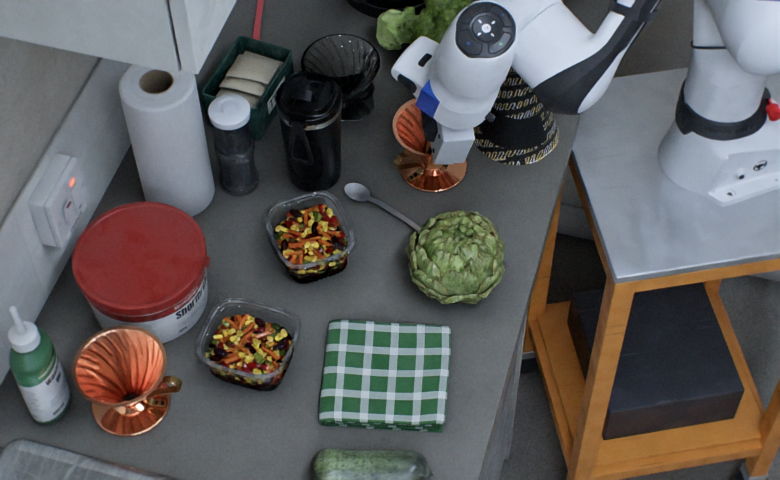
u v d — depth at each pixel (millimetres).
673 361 2405
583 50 1549
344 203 1886
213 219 1870
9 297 1679
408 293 1791
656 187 2001
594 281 2907
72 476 1627
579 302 2484
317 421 1674
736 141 1923
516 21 1522
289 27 2102
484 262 1713
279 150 1947
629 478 2619
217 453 1647
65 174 1695
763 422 2404
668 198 1988
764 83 1861
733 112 1874
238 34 2094
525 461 2644
